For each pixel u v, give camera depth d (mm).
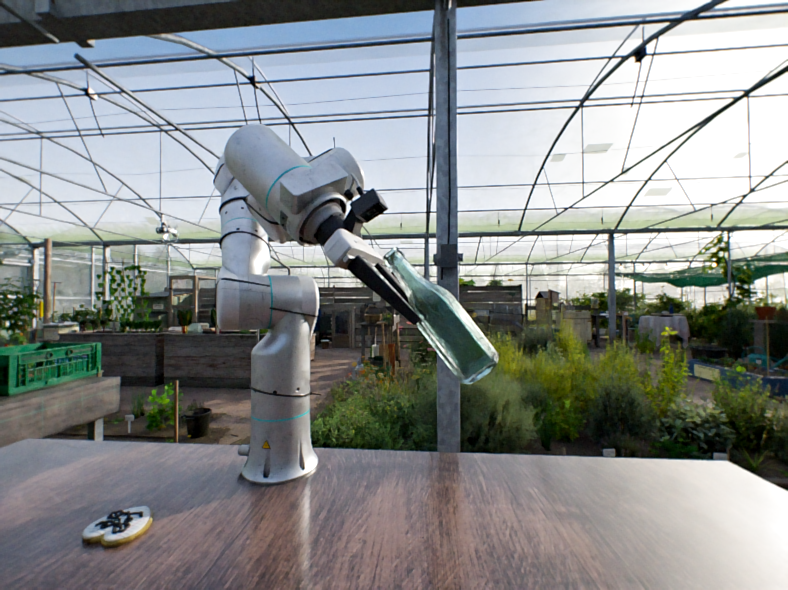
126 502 604
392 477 687
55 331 4878
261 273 736
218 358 4454
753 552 478
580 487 647
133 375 4568
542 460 757
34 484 666
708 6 2425
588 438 2746
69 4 1665
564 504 593
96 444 854
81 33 1790
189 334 4487
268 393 679
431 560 466
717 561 462
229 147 501
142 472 711
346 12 1667
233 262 707
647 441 2587
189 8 1641
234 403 3762
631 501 601
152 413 2849
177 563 462
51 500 612
